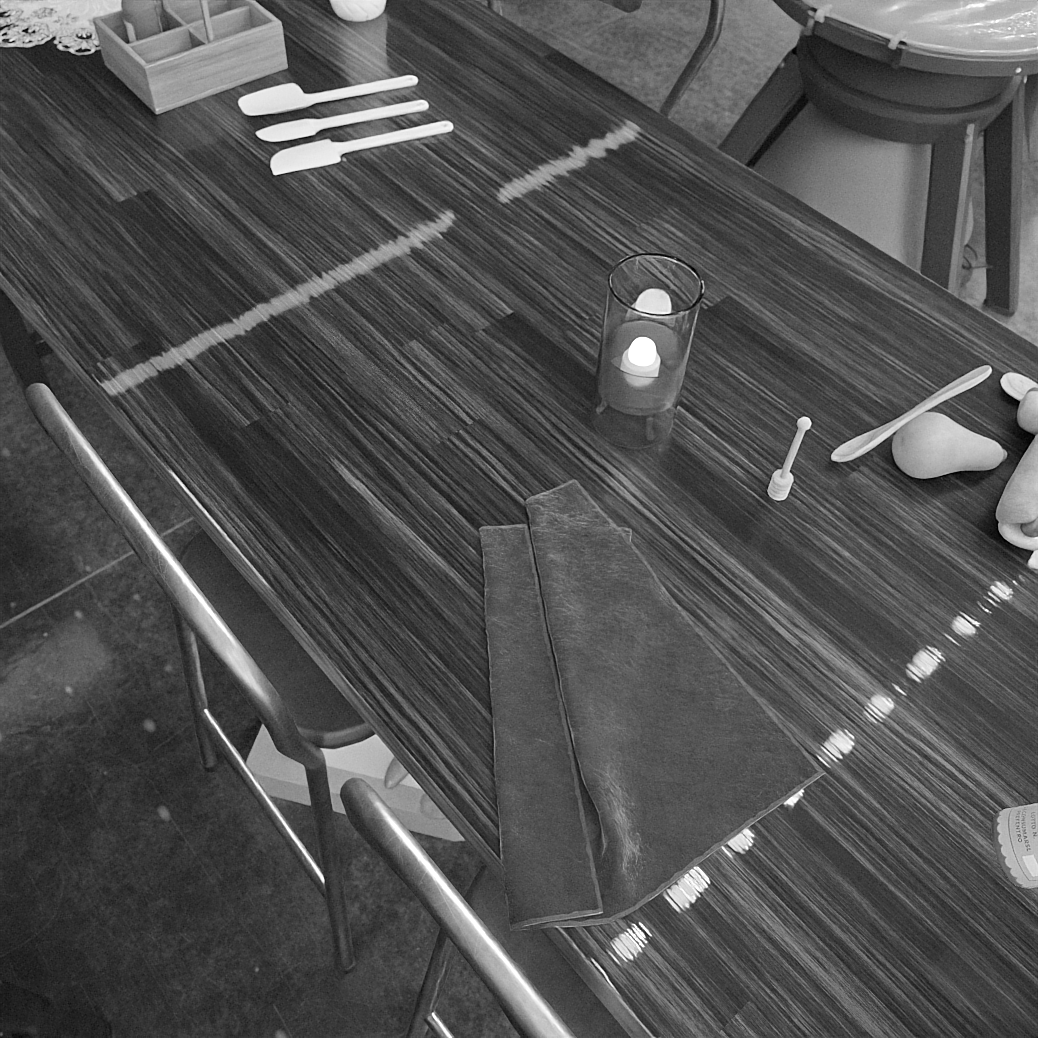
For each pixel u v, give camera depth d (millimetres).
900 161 2202
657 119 1498
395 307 1236
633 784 877
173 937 1661
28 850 1738
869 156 2211
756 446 1119
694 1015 772
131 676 1941
